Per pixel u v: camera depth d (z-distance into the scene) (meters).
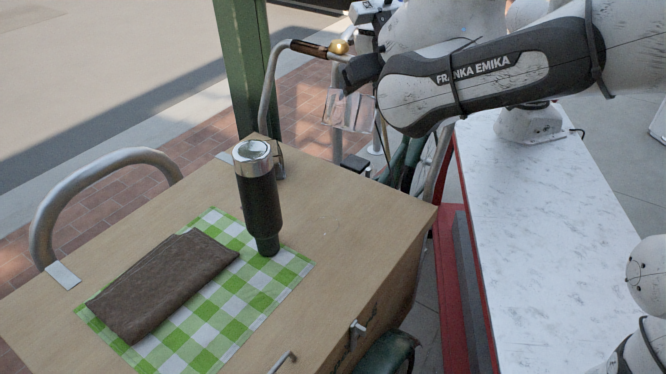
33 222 0.958
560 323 0.801
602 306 0.828
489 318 0.824
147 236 0.930
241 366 0.697
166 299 0.775
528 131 1.248
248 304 0.790
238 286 0.822
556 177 1.141
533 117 1.217
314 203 1.005
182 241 0.894
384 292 0.927
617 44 0.301
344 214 0.974
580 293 0.853
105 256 0.886
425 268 1.794
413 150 1.638
